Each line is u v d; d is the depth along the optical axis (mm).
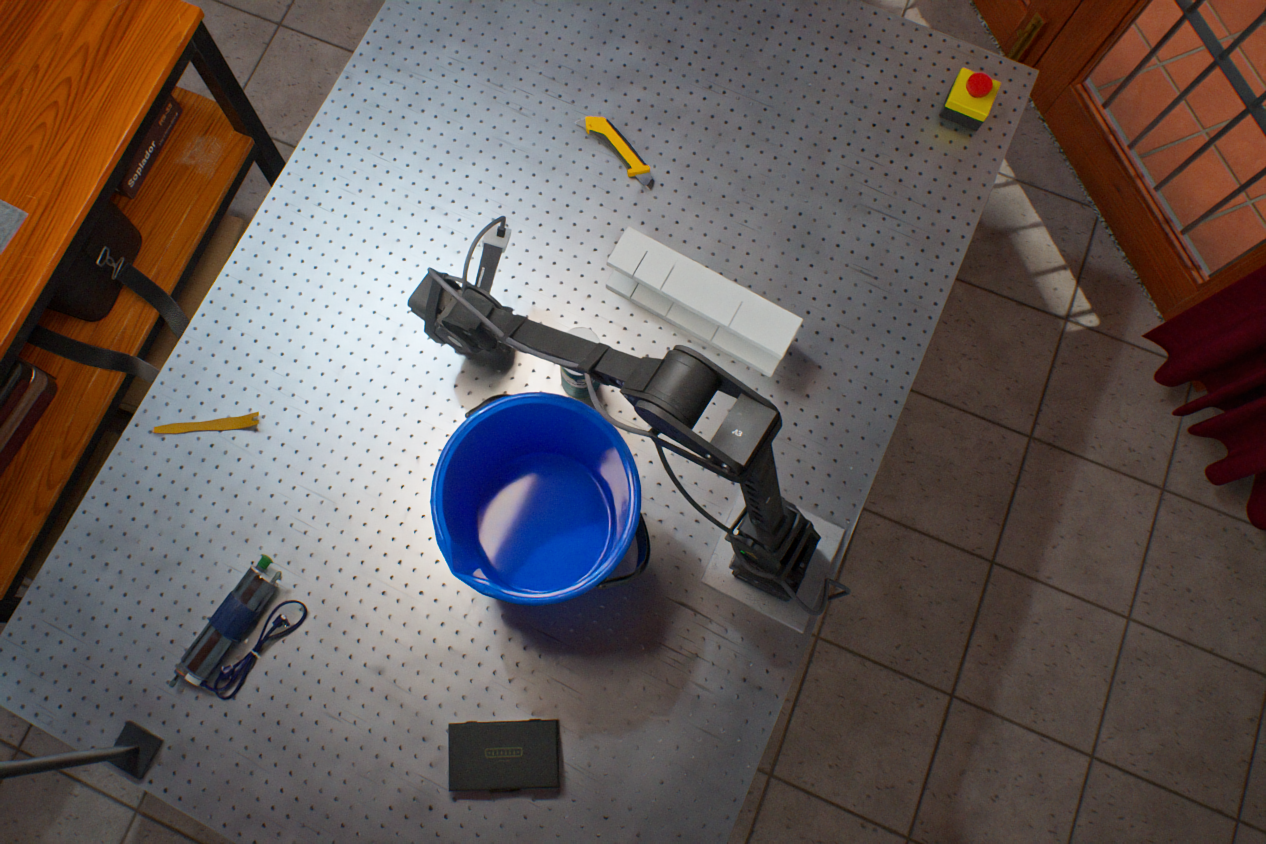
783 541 1419
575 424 1470
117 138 1708
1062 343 2493
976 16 2757
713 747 1544
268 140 2189
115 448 1696
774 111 1827
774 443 1659
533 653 1580
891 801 2219
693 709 1549
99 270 1931
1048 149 2639
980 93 1735
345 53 2795
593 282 1748
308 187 1818
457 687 1570
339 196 1813
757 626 1579
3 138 1716
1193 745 2229
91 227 1726
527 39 1894
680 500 1638
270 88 2772
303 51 2801
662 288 1618
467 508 1577
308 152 1838
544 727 1523
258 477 1674
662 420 1129
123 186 2034
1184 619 2303
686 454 1164
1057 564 2347
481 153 1825
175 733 1566
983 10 2731
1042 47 2554
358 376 1716
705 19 1886
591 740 1542
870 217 1764
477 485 1606
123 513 1665
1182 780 2210
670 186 1794
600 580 1348
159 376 1729
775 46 1865
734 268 1746
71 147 1706
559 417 1468
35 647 1610
